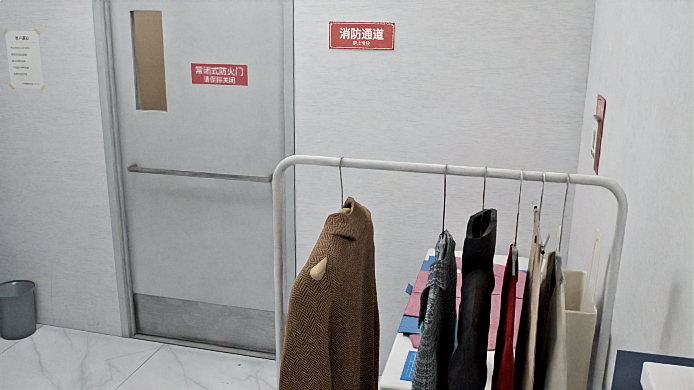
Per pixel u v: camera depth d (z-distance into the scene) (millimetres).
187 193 3326
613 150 1898
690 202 1087
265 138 3138
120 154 3358
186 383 3171
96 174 3371
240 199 3260
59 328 3694
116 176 3359
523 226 2887
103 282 3548
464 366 1083
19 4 3217
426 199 2965
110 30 3181
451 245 1324
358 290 1361
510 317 1111
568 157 2758
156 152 3307
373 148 2962
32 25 3230
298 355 1131
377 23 2803
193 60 3122
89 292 3592
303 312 1123
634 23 1712
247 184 3228
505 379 1081
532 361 1061
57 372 3238
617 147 1835
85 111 3286
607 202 1931
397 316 3159
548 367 1085
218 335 3514
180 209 3362
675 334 1108
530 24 2653
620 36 1920
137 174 3370
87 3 3122
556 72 2678
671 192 1215
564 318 1085
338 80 2917
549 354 1168
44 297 3684
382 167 1255
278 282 1381
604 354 1246
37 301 3706
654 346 1242
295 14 2885
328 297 1154
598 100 2252
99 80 3207
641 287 1396
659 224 1286
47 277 3639
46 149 3408
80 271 3568
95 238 3482
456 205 2937
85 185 3407
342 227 1234
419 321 1203
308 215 3132
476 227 1328
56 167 3423
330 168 3040
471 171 1214
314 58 2917
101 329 3641
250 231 3294
